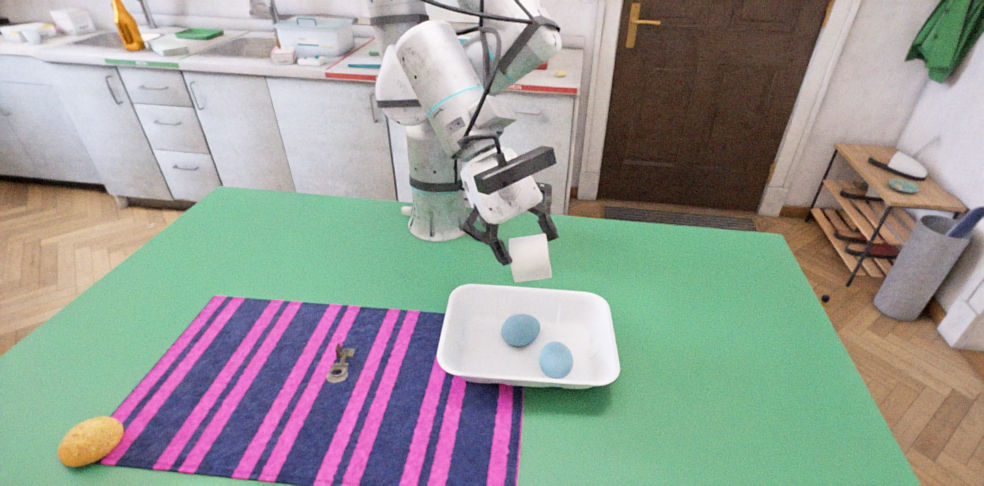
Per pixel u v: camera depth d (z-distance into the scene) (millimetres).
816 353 921
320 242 1181
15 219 2803
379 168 2482
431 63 723
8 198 2987
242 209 1295
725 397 836
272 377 849
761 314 1004
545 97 2157
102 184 3065
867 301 2360
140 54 2360
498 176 674
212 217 1262
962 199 2179
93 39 2615
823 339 951
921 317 2276
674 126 2781
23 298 2273
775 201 2915
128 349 899
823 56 2453
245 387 831
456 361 851
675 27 2492
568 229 1246
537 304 958
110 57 2321
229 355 887
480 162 742
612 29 2519
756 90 2609
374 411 797
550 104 2171
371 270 1098
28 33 2566
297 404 805
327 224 1245
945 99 2337
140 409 792
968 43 2208
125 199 2925
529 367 871
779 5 2374
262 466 718
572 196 3101
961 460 1697
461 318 928
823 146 2721
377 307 1001
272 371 859
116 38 2721
